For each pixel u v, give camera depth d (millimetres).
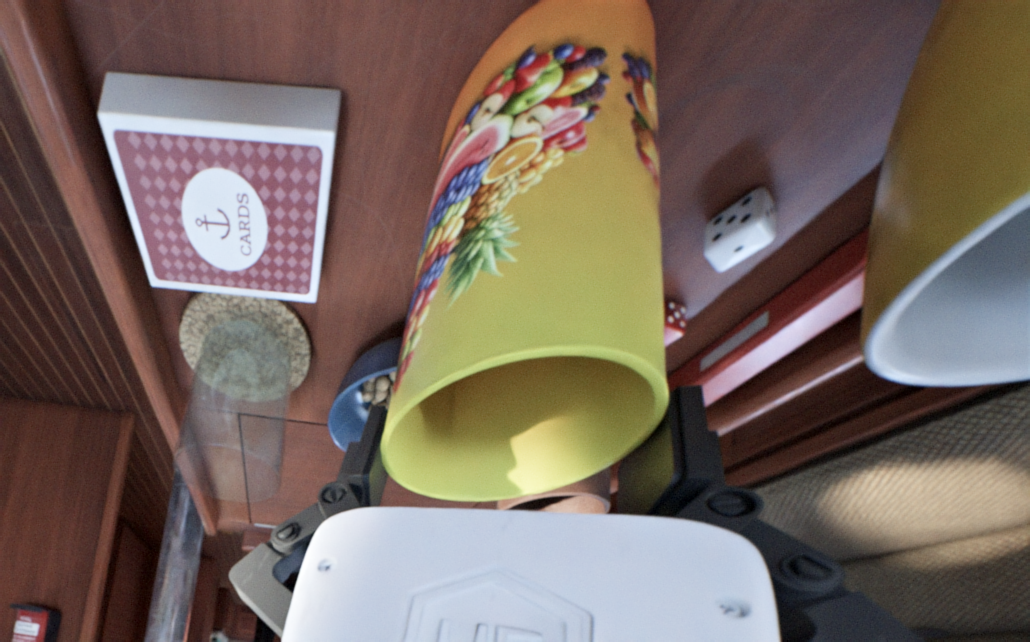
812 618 88
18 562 1494
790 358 199
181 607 697
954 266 107
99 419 1538
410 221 177
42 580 1486
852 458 750
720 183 150
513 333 100
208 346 257
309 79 140
